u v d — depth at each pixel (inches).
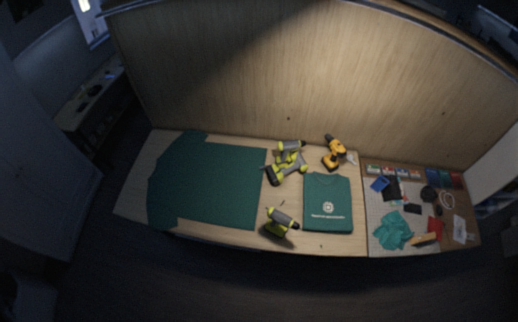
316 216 38.81
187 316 49.81
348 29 26.33
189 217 38.97
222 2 25.05
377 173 48.42
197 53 33.30
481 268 52.55
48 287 39.52
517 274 43.36
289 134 49.54
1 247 25.45
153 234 65.10
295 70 34.59
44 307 31.85
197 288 55.79
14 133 28.29
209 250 63.70
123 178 77.69
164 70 36.79
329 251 36.04
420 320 46.02
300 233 38.18
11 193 27.49
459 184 46.70
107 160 82.79
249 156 48.16
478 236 36.77
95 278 51.31
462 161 46.47
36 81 42.76
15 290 22.01
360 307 52.43
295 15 26.00
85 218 64.32
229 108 44.64
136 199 40.50
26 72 36.25
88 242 58.99
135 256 59.41
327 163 45.48
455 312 44.17
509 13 47.02
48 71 47.78
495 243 58.03
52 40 44.16
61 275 47.59
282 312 52.65
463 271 53.97
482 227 64.55
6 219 24.24
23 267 34.48
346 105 39.41
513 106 25.01
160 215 38.70
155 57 34.04
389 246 38.01
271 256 63.54
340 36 27.64
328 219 38.59
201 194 42.09
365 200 44.83
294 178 45.30
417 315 47.48
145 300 50.77
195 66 35.79
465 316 41.59
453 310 44.96
